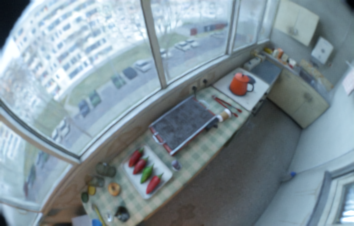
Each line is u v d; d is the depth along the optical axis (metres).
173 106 0.896
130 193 0.618
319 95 1.039
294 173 1.060
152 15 0.367
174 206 1.292
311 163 0.910
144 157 0.726
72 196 0.556
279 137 1.657
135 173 0.653
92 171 0.633
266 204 1.205
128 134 0.721
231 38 0.835
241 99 0.941
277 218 0.834
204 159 0.711
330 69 0.820
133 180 0.654
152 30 0.423
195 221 1.193
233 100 0.955
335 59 0.629
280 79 1.489
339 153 0.493
